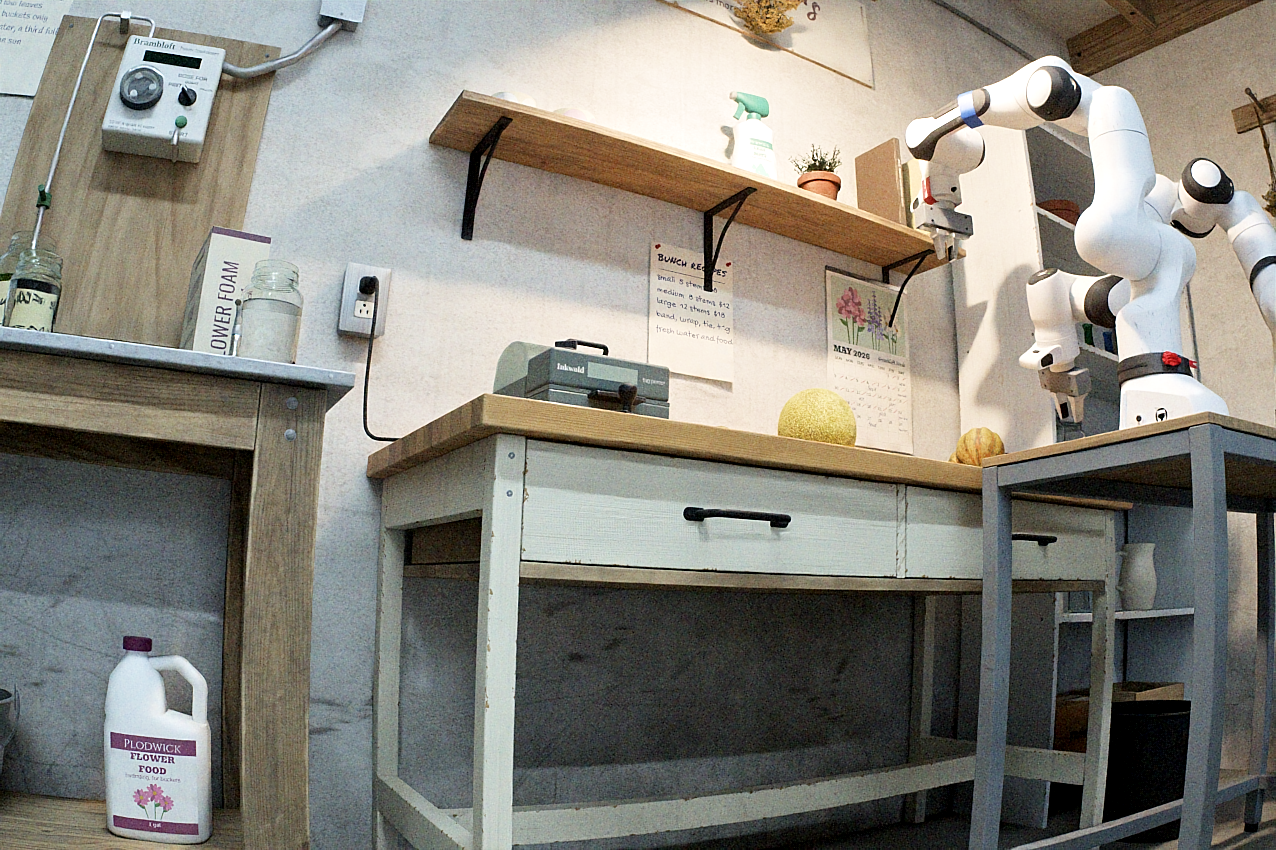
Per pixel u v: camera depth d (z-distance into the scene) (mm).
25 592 1229
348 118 1610
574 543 1107
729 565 1214
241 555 1387
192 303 1274
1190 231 1688
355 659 1499
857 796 1610
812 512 1296
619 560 1134
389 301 1613
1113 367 2300
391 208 1635
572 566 1102
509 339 1722
